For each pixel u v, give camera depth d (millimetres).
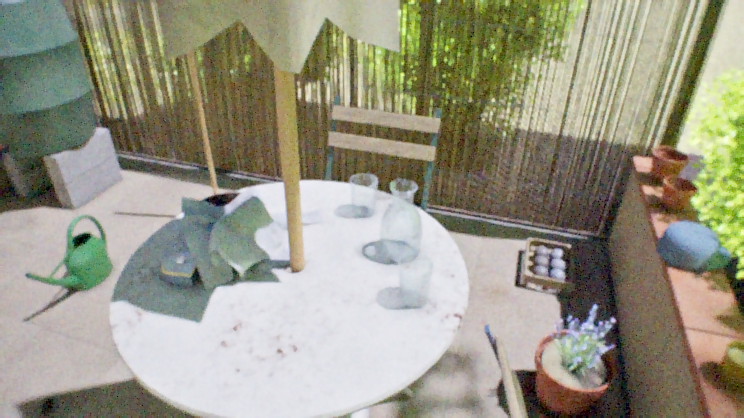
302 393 829
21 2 2082
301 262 1099
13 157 2542
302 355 900
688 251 1435
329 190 1410
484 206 2553
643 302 1684
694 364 1162
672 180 1778
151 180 2890
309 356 898
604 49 1985
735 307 1326
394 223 1272
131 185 2837
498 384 1697
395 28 759
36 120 2304
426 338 939
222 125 2798
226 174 2994
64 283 1945
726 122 2251
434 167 2520
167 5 672
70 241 1973
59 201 2676
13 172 2604
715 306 1330
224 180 2900
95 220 2118
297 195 1004
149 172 2975
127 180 2887
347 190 1412
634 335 1712
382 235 1227
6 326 1873
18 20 2091
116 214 2573
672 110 2024
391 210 1325
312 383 847
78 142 2521
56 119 2364
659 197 1837
